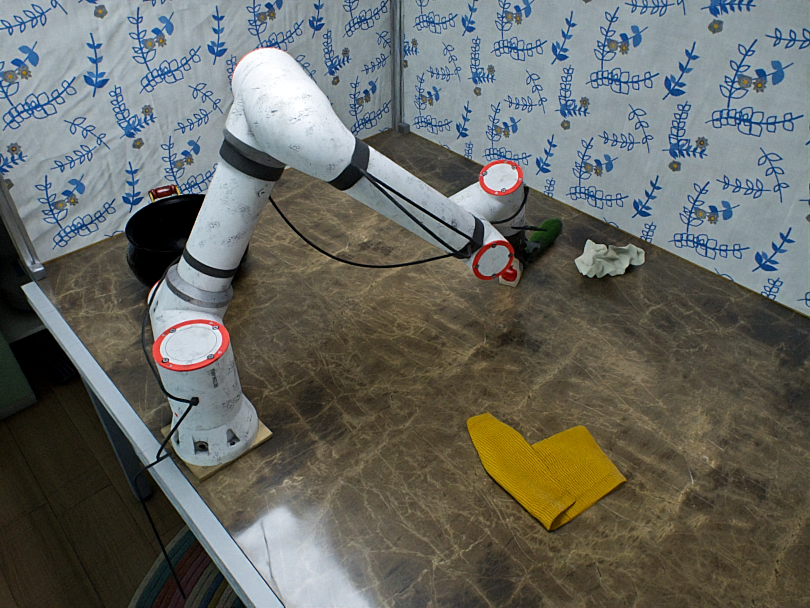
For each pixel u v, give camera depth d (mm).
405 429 1166
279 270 1540
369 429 1167
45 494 2132
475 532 1009
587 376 1265
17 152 1413
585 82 1554
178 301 1082
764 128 1297
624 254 1508
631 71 1455
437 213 1013
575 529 1012
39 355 2593
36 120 1408
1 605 1852
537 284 1491
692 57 1342
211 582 1892
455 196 1194
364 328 1378
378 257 1578
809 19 1162
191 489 1076
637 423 1174
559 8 1522
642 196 1571
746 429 1162
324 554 982
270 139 883
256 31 1654
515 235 1288
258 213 1052
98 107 1482
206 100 1651
